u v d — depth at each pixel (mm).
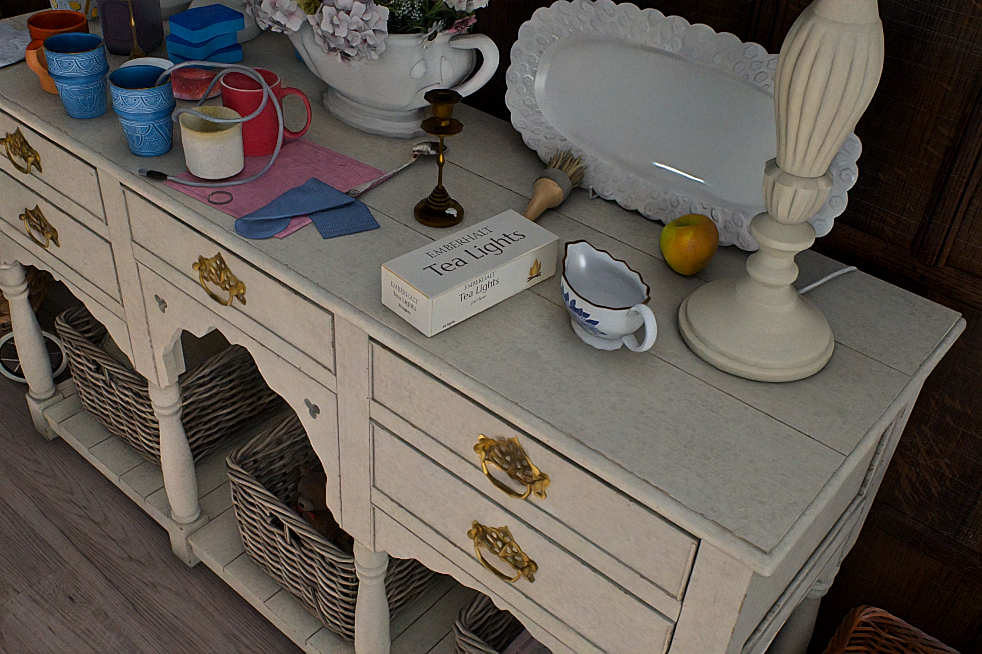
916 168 1200
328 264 1159
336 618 1630
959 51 1110
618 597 1029
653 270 1194
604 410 981
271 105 1327
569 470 992
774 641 1541
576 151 1338
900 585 1485
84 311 1976
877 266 1281
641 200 1291
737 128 1203
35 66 1425
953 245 1209
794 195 962
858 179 1255
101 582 1823
